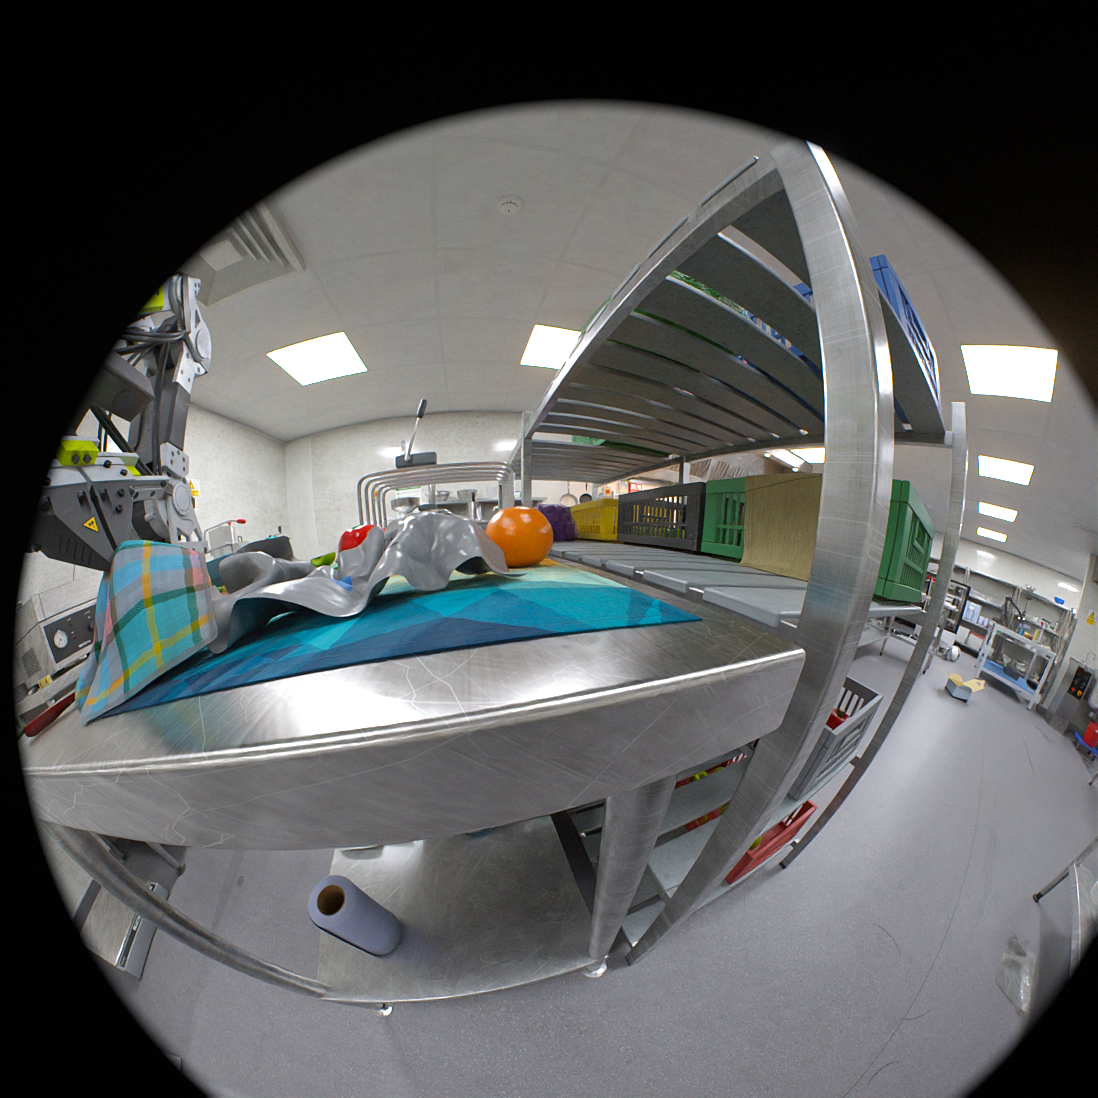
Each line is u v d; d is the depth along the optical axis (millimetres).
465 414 2334
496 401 2181
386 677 68
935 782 856
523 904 478
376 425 2007
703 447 753
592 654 83
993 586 2379
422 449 2354
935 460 1267
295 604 118
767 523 398
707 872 227
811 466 3002
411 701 58
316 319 451
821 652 121
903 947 325
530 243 416
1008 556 1881
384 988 259
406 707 56
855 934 440
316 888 282
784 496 355
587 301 856
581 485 3200
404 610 128
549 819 687
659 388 417
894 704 424
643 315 213
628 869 170
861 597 100
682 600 152
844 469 85
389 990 259
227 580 91
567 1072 259
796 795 421
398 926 374
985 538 2086
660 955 535
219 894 341
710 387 378
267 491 1542
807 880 659
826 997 312
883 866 604
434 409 2107
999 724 1103
